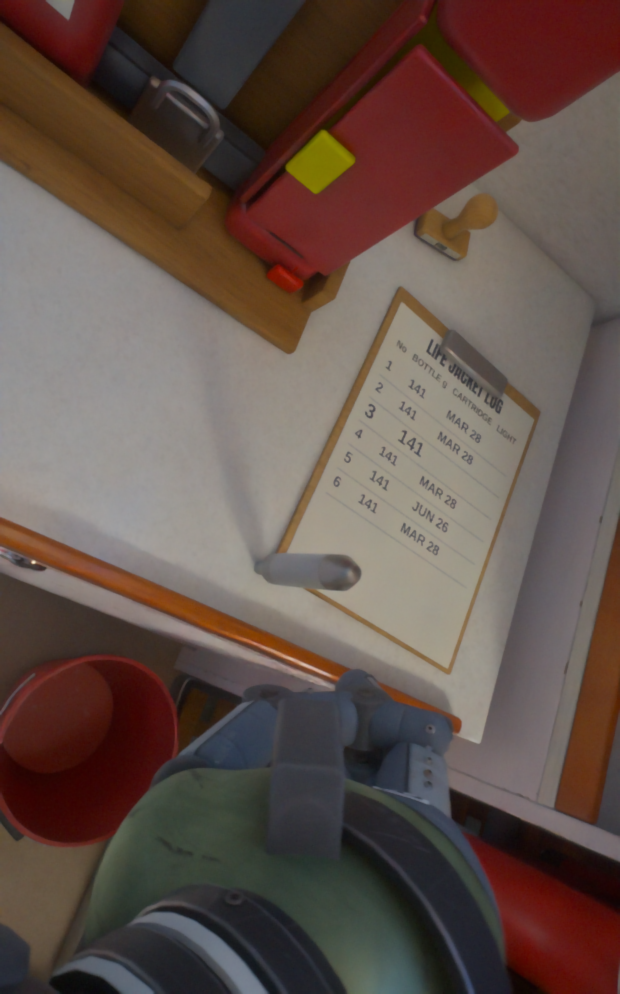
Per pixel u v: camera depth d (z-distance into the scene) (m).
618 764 0.668
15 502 0.464
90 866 1.301
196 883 0.126
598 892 0.990
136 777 1.182
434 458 0.661
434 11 0.362
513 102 0.353
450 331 0.675
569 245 0.763
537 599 0.735
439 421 0.668
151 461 0.516
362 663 0.603
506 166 0.697
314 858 0.131
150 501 0.513
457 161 0.394
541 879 0.673
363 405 0.620
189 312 0.543
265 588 0.558
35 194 0.488
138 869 0.141
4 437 0.463
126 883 0.140
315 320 0.607
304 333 0.600
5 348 0.469
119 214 0.506
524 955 0.637
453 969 0.120
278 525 0.569
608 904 0.838
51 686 1.285
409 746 0.215
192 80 0.478
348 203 0.456
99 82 0.489
